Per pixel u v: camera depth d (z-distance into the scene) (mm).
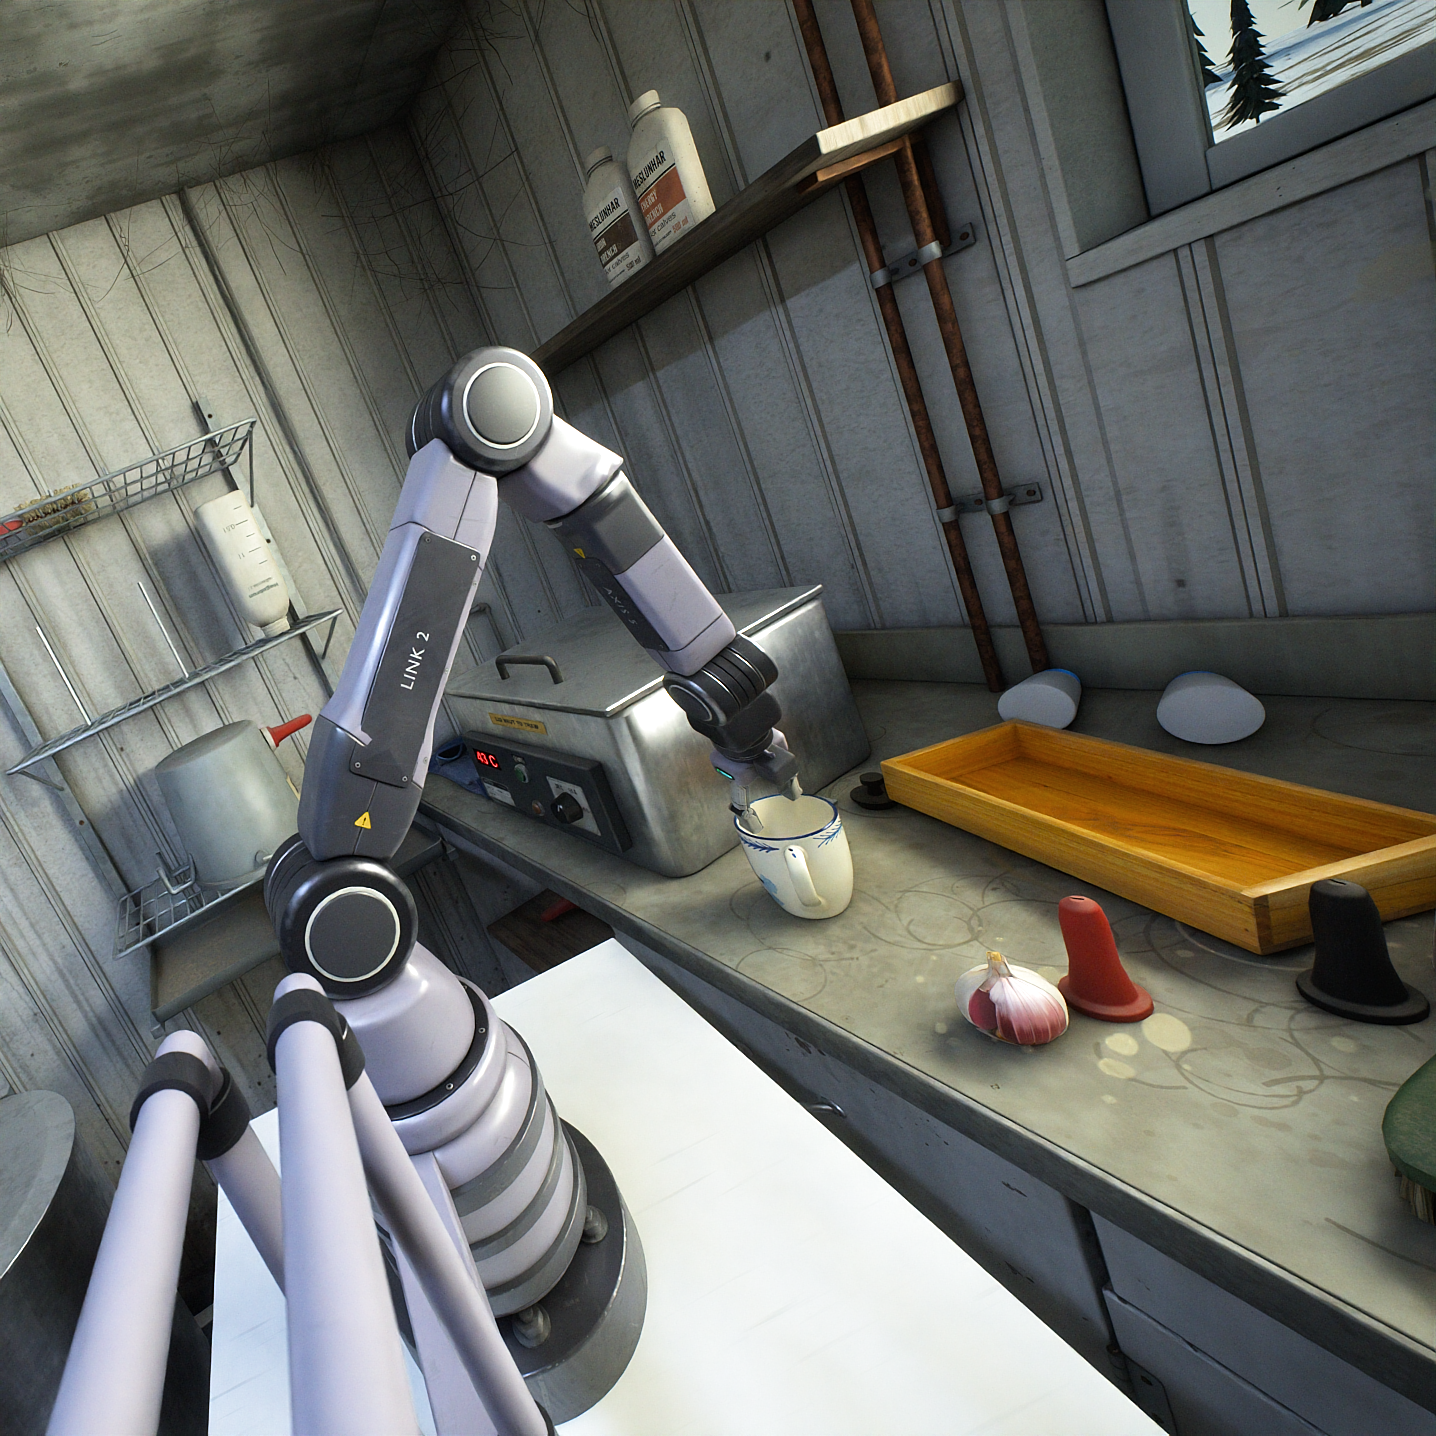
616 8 933
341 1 1030
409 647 420
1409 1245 320
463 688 1096
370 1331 95
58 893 1312
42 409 1257
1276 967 448
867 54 695
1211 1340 403
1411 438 543
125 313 1285
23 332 1241
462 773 1352
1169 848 544
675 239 865
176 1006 1082
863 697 991
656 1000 675
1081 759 659
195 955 1247
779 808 694
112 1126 1361
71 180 1135
